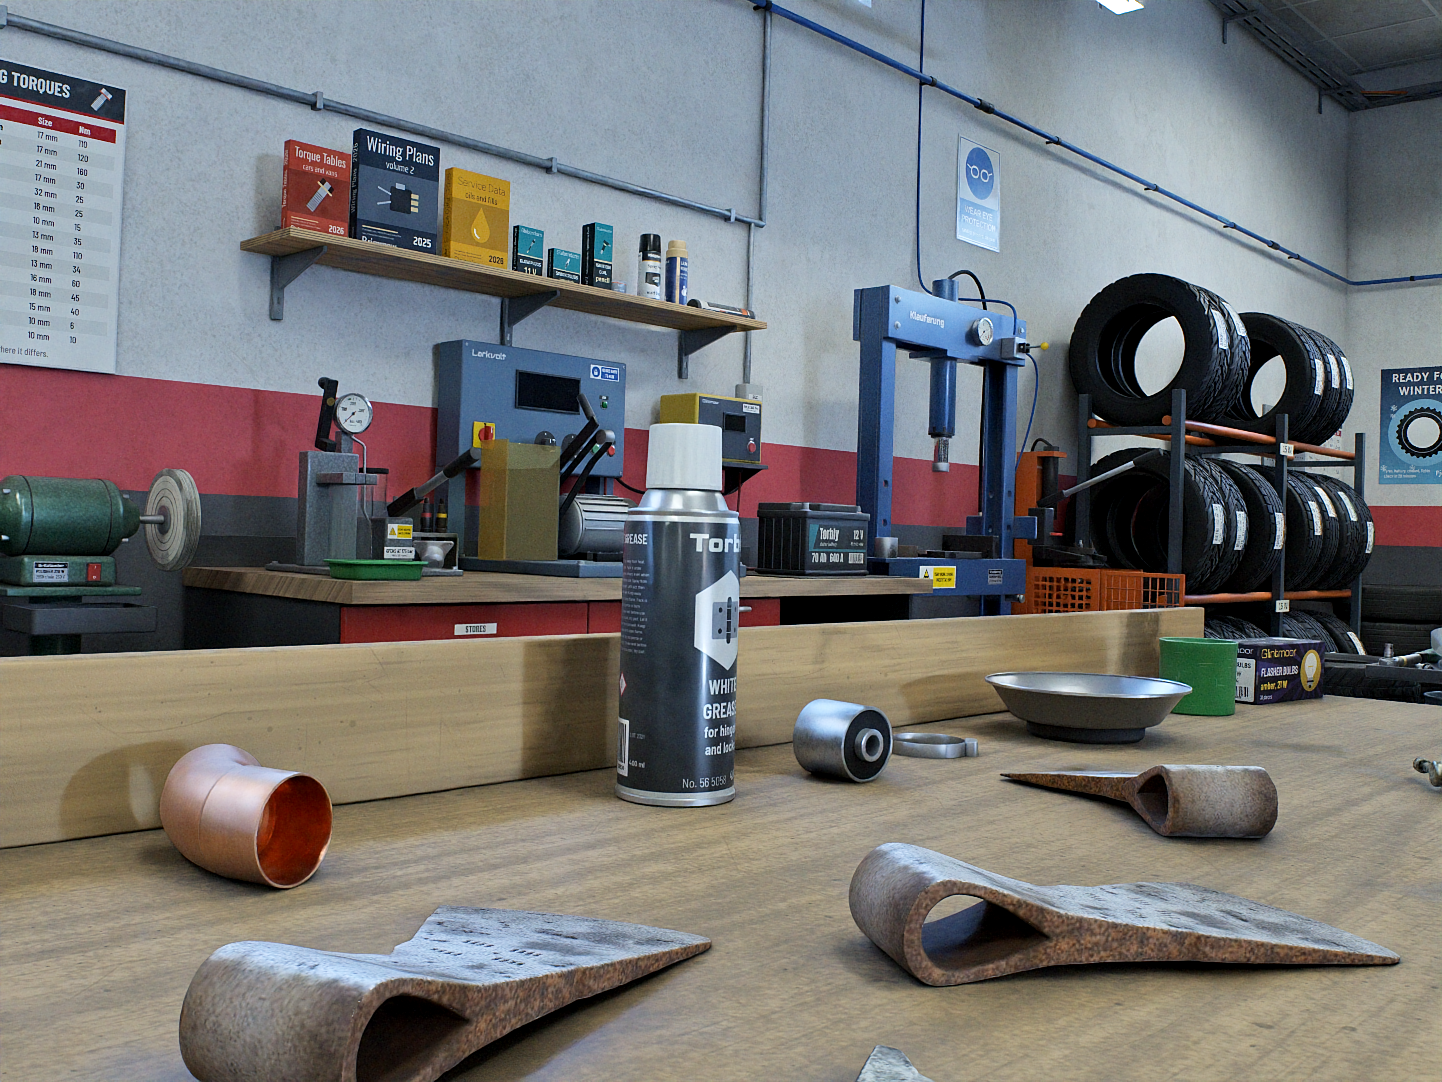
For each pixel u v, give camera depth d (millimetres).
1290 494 5893
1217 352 5080
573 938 431
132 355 2752
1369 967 443
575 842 600
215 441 2889
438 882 524
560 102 3569
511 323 3416
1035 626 1144
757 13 4131
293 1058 296
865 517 3594
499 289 3300
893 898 424
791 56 4252
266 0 2949
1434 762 777
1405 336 7819
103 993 385
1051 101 5439
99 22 2682
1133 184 5976
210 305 2874
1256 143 7007
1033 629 1141
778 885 536
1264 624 5955
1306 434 6082
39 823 556
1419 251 7770
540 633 2698
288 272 2928
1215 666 1114
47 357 2612
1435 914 510
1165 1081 345
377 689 676
